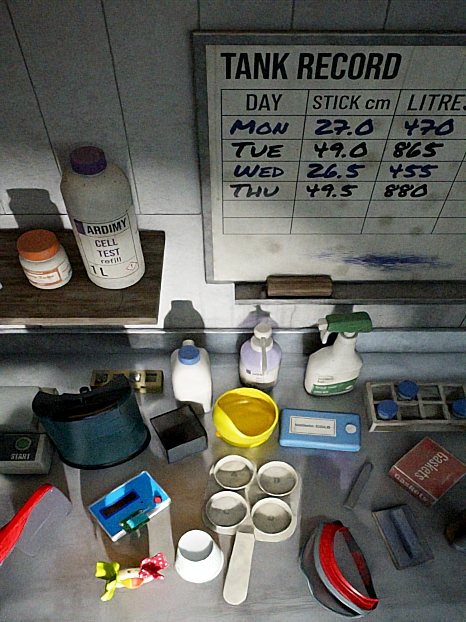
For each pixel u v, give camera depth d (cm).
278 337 123.5
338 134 79.6
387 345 126.6
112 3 66.0
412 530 100.6
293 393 122.7
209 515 105.9
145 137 81.5
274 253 100.5
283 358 128.3
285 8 66.6
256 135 79.7
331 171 85.2
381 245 99.0
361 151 82.1
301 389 123.3
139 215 94.4
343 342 107.5
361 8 66.7
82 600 97.3
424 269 104.5
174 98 76.3
